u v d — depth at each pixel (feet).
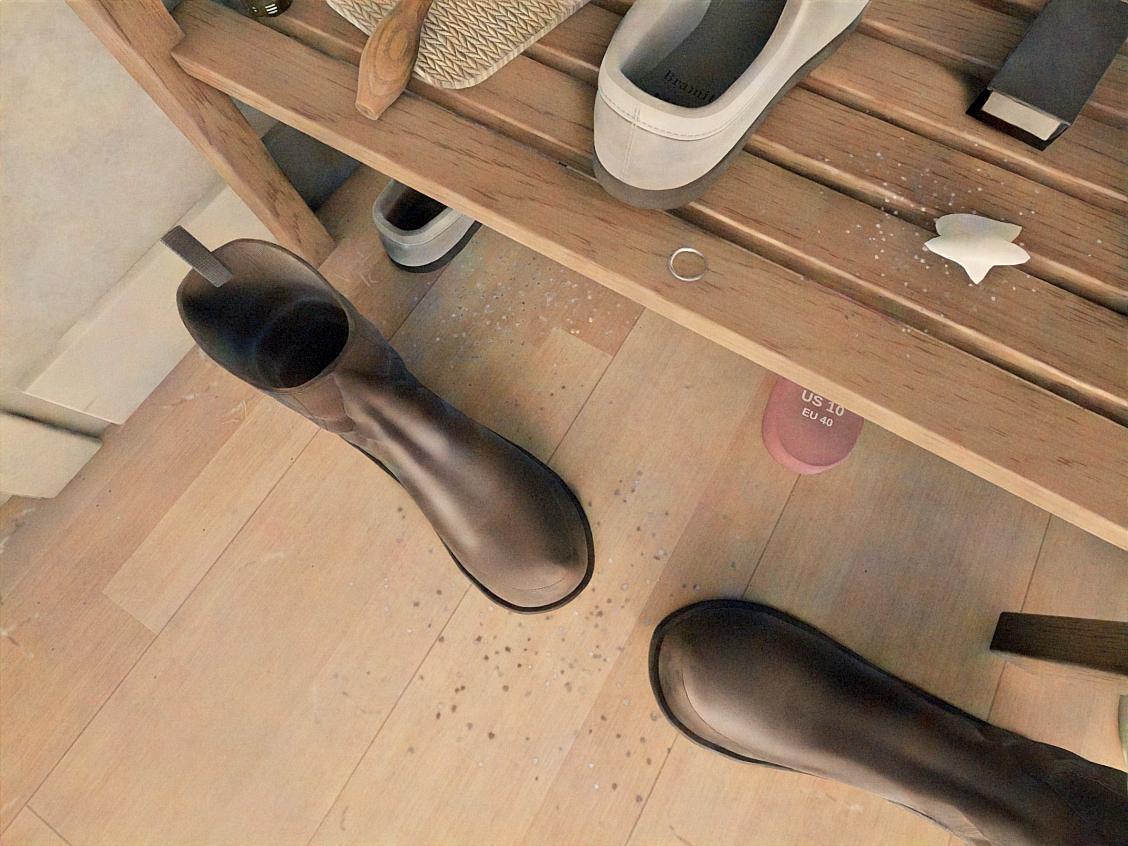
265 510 1.380
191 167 1.311
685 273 0.816
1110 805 0.705
